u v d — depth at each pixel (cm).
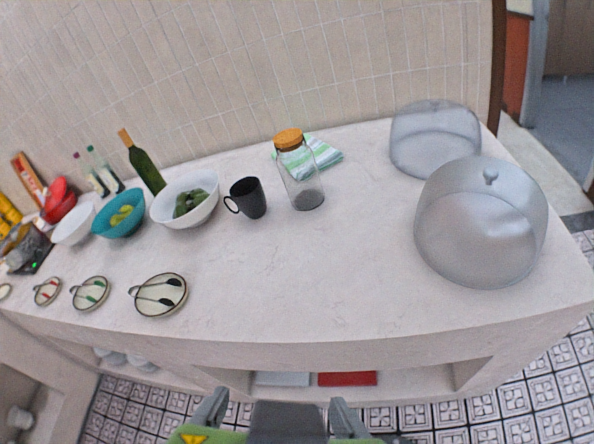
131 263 78.4
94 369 143.2
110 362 124.6
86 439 116.9
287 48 82.6
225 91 95.3
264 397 98.9
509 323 37.3
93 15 74.2
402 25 72.0
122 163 123.7
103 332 64.7
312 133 102.1
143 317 61.2
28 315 77.6
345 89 90.3
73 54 84.6
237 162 103.1
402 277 49.7
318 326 48.0
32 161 127.6
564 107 203.9
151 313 60.6
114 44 82.8
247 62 87.0
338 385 92.8
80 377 131.8
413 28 72.0
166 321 58.5
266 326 51.1
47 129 111.2
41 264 99.8
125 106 101.8
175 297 62.2
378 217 62.5
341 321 47.4
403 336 41.8
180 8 74.2
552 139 178.8
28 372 101.5
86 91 96.7
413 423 92.3
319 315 49.6
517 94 196.7
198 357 63.7
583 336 83.6
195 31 79.9
